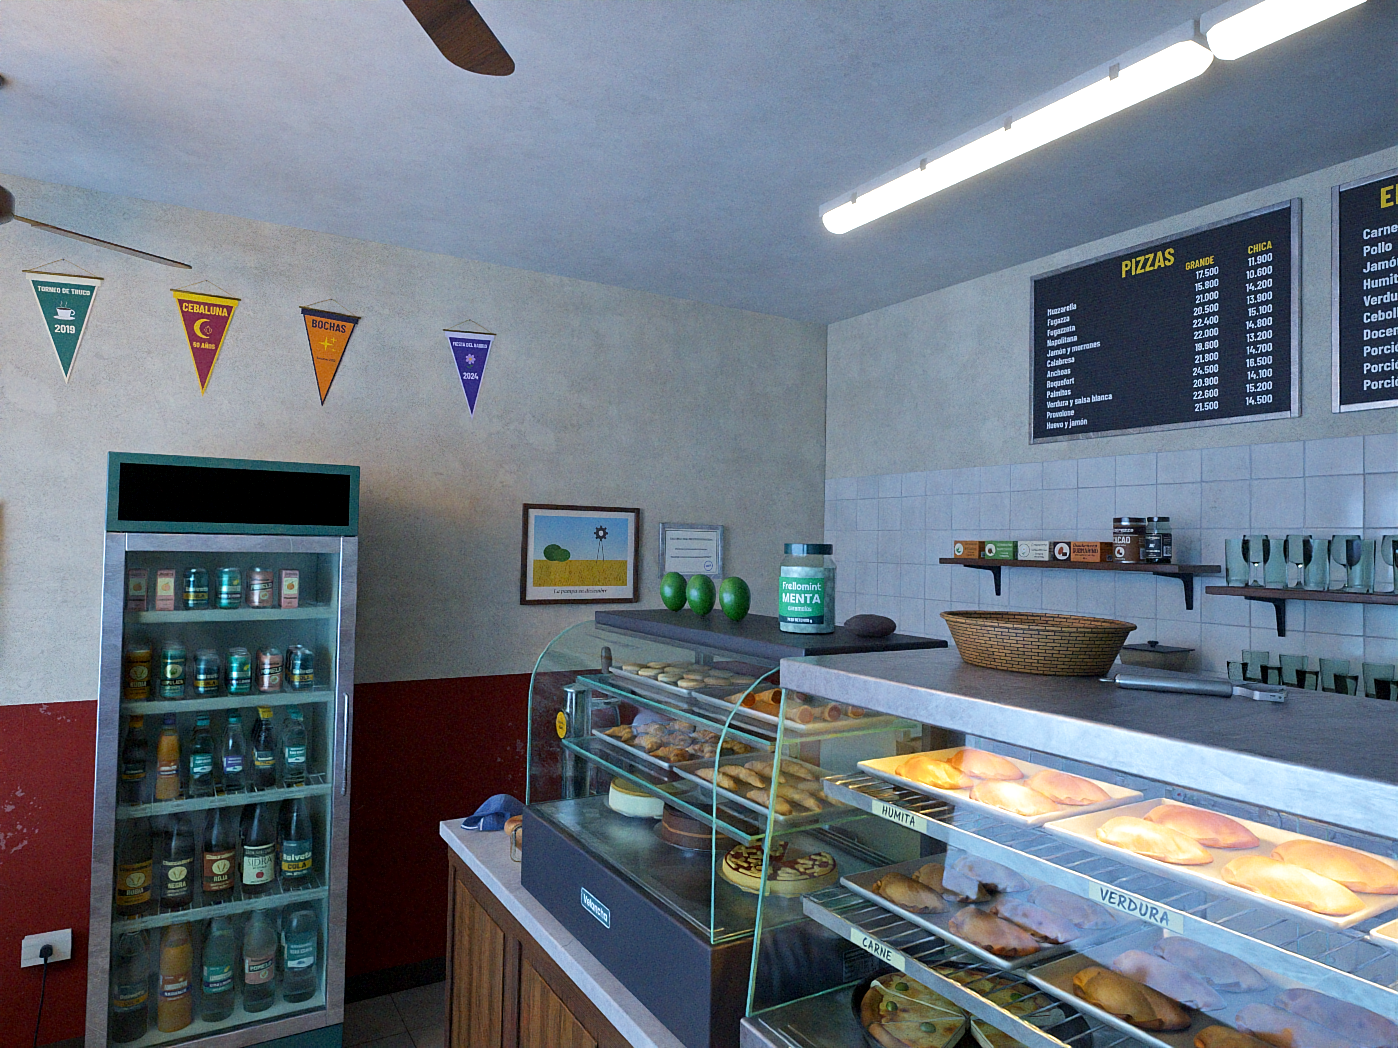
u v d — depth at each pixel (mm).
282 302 3251
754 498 4326
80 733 2918
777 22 1937
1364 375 2501
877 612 4185
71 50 2104
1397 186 2447
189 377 3094
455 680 3559
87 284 2943
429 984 3489
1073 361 3309
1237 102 2242
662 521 4060
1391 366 2446
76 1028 2900
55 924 2876
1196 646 2891
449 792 3540
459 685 3567
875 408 4248
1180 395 2954
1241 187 2761
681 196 2918
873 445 4252
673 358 4103
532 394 3745
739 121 2393
